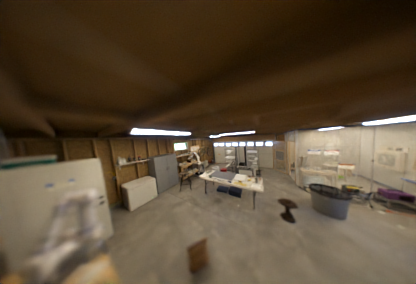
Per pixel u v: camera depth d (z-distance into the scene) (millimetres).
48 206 1200
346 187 2266
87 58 356
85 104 728
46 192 1193
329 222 1755
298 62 311
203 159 6408
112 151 2424
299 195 2588
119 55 350
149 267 1250
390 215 1835
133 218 2085
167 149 3943
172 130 1663
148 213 2210
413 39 211
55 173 1255
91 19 247
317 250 1341
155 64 399
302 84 615
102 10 231
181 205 2428
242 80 410
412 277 1052
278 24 279
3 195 988
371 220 1752
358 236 1494
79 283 723
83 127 1649
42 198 1168
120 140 2675
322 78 560
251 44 334
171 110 692
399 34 218
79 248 957
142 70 428
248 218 1932
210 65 419
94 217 1072
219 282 1088
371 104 705
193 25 271
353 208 2051
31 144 1636
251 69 331
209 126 1892
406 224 1645
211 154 6981
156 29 276
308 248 1370
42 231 1161
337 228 1637
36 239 1127
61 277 821
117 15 242
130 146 2875
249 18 261
